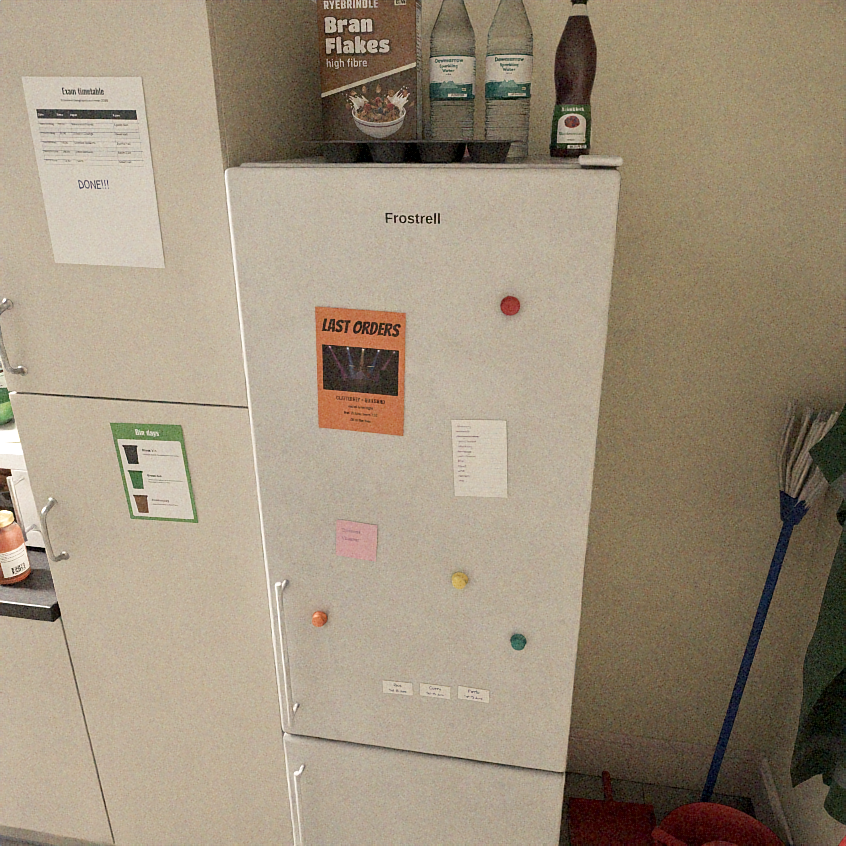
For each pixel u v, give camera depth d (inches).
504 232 41.19
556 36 59.77
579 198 39.78
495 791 57.49
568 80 51.52
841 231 61.34
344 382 46.46
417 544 50.13
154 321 50.00
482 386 44.91
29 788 71.99
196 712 63.66
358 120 55.11
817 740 60.35
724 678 80.09
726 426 69.43
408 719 56.32
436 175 40.73
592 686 83.76
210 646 60.42
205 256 47.53
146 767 67.61
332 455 48.70
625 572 77.37
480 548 49.32
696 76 59.02
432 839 60.85
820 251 62.21
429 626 52.58
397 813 60.45
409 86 53.62
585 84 51.63
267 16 50.05
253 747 64.00
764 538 73.03
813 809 67.97
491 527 48.55
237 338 49.34
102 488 56.26
